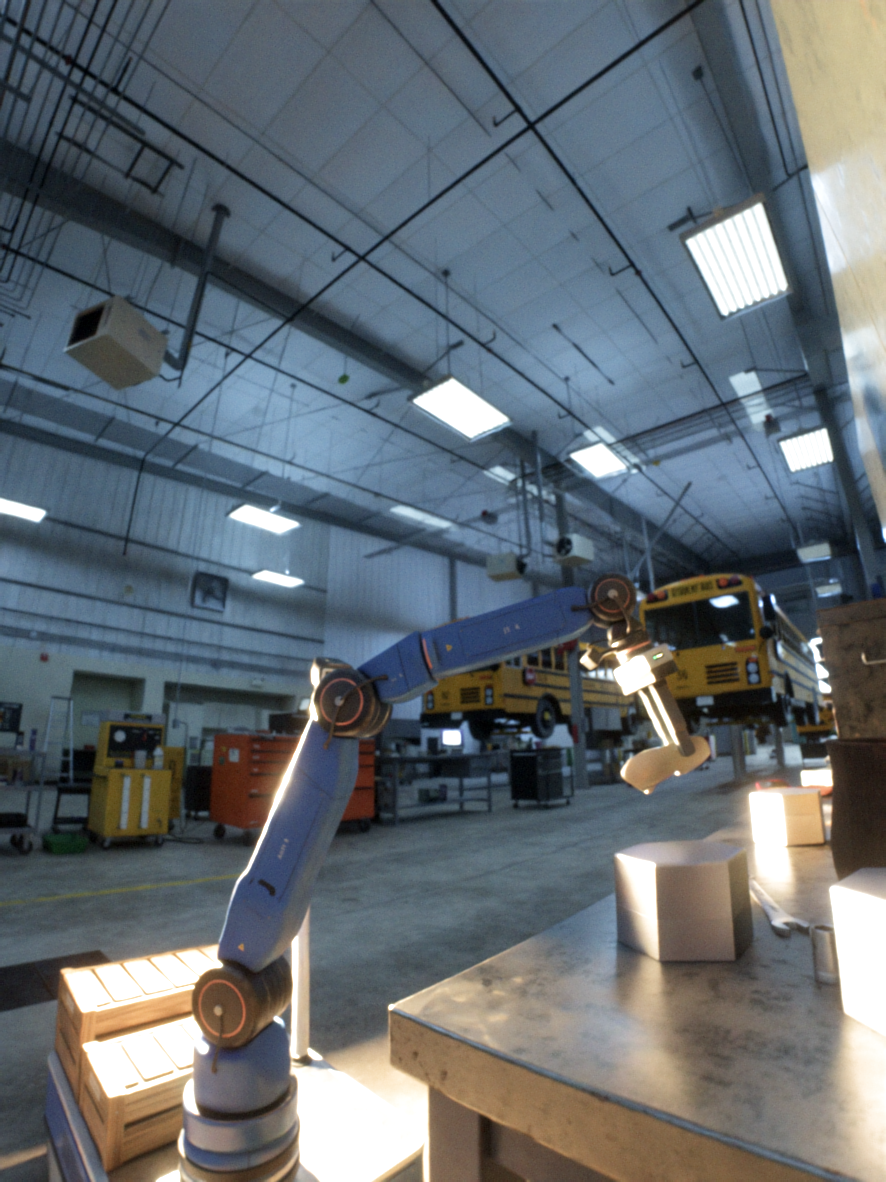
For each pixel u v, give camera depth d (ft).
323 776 2.981
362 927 9.437
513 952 1.489
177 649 41.554
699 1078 0.825
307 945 3.991
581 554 38.479
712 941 1.330
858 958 0.962
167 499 43.481
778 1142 0.655
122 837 17.041
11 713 31.639
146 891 10.986
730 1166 0.663
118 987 3.608
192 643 42.641
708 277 14.707
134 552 40.464
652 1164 0.728
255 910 2.810
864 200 1.849
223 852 15.821
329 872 13.848
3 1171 3.224
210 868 13.609
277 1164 2.379
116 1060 2.966
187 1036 3.375
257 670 46.748
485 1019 1.090
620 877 1.573
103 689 39.048
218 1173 2.260
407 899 11.370
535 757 28.456
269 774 18.027
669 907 1.387
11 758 29.985
